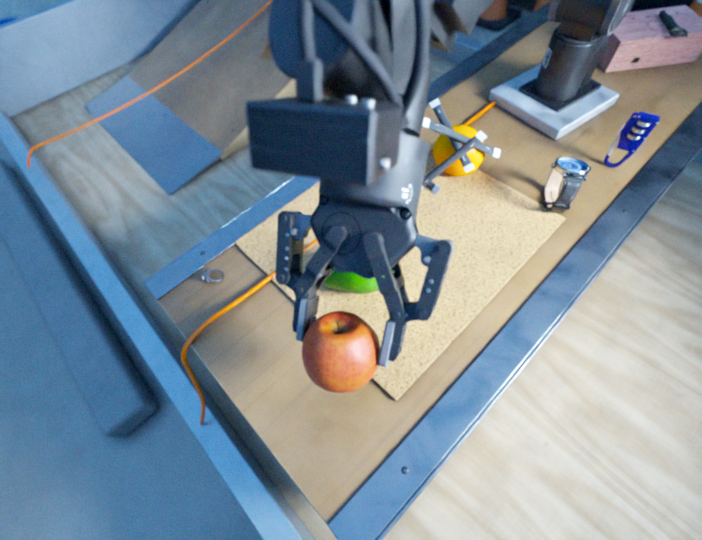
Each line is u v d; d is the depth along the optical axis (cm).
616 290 67.1
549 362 61.2
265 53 101.7
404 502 30.9
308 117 15.9
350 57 17.6
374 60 16.7
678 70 60.0
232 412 61.0
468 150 43.4
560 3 46.4
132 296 69.3
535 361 61.5
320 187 25.5
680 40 57.8
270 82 97.1
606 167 49.9
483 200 47.9
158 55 117.2
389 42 19.0
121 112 109.8
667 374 58.6
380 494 31.4
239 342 40.4
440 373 36.8
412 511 51.6
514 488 52.1
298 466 33.3
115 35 121.9
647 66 61.0
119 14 119.4
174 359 60.6
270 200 51.1
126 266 79.4
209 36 112.5
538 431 55.8
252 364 38.9
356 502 31.2
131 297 68.0
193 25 117.1
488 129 56.0
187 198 89.2
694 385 57.4
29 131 110.4
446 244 24.3
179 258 47.0
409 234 25.2
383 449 33.5
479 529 49.9
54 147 105.0
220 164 94.9
